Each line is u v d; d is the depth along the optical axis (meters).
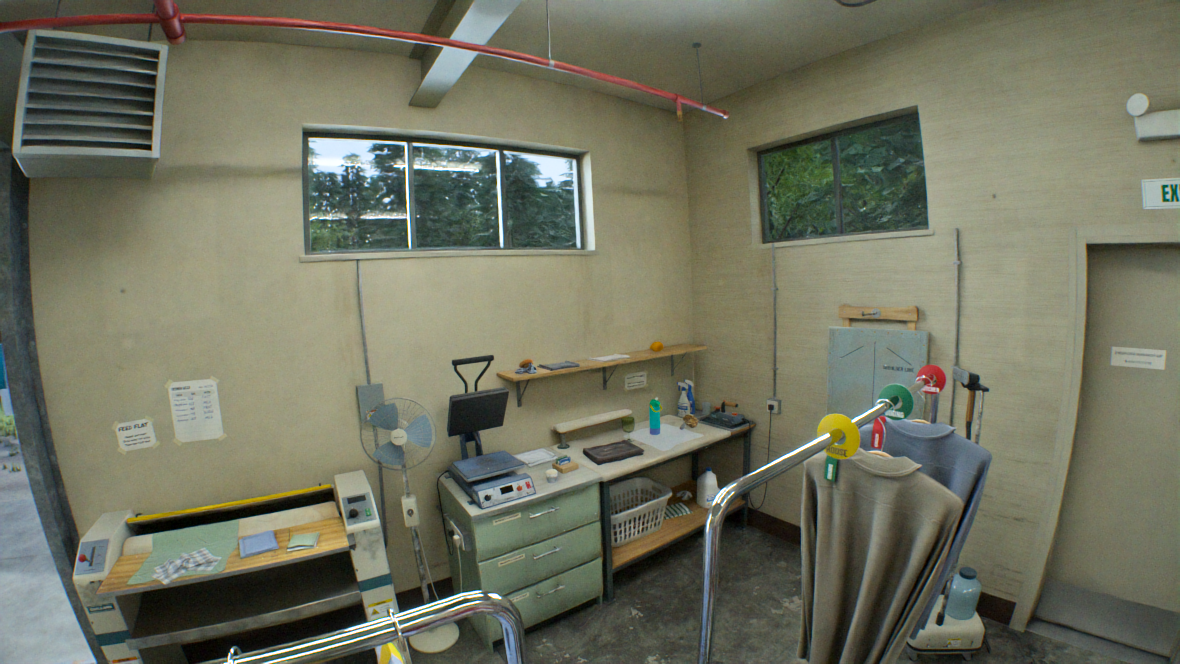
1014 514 1.747
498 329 2.702
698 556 2.960
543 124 2.773
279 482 2.057
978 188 1.810
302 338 2.102
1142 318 1.304
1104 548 1.424
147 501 1.685
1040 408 1.651
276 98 1.921
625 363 3.259
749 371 3.199
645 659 2.052
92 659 1.578
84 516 1.499
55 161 1.063
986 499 1.877
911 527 0.898
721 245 3.295
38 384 1.380
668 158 3.383
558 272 2.906
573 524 2.349
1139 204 1.191
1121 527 1.363
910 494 0.894
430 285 2.457
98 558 1.235
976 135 1.767
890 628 0.901
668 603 2.491
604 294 3.118
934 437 1.107
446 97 2.415
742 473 3.233
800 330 2.816
